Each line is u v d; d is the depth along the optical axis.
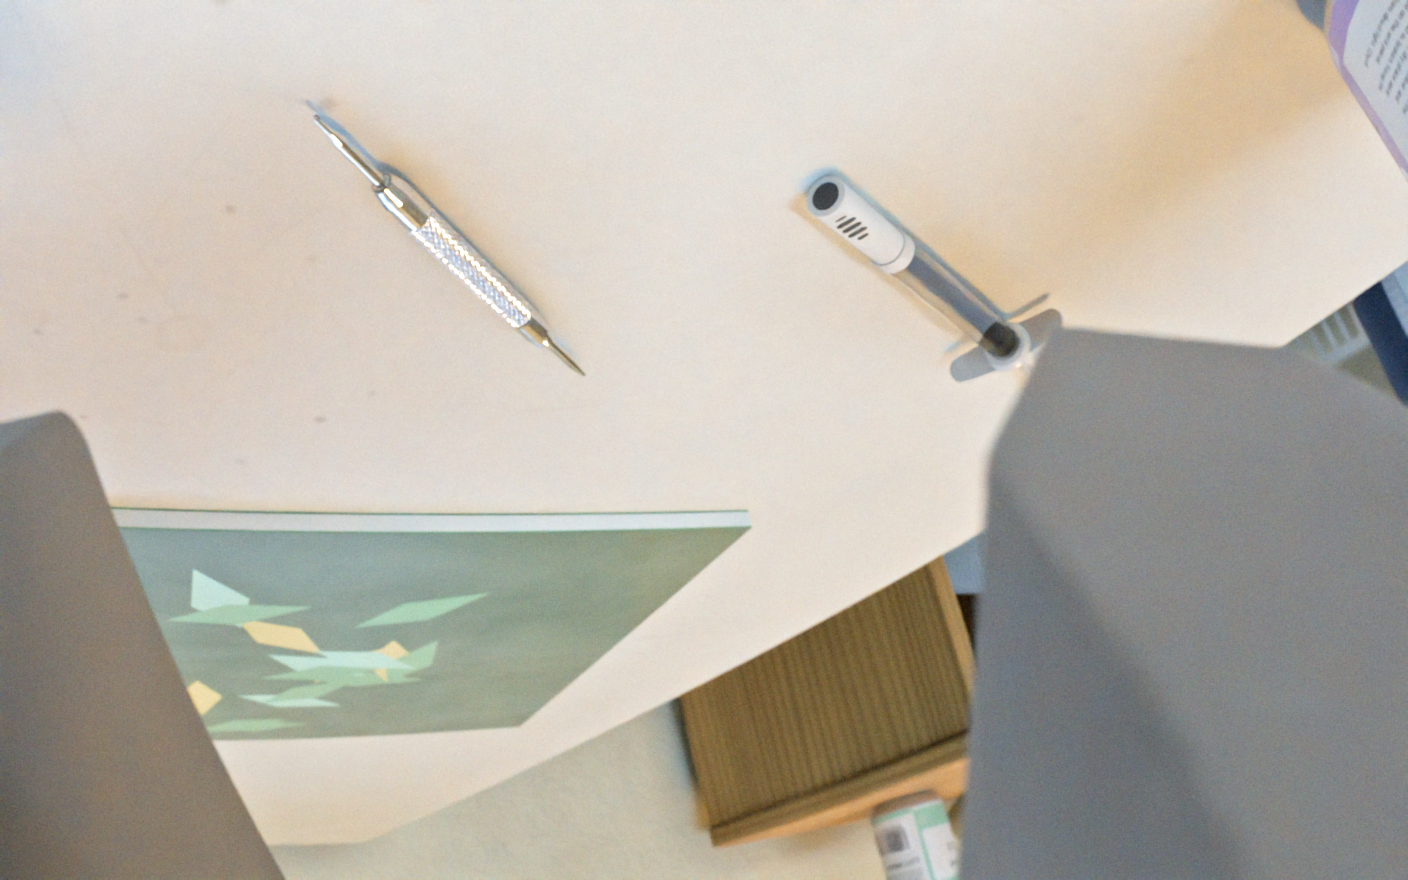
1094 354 0.051
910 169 0.173
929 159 0.172
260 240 0.148
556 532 0.255
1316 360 0.050
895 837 0.851
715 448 0.247
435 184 0.149
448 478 0.228
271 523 0.220
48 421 0.056
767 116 0.154
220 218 0.141
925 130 0.165
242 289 0.156
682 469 0.253
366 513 0.233
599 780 0.905
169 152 0.127
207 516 0.213
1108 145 0.180
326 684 0.324
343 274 0.160
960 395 0.255
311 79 0.125
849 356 0.224
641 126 0.149
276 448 0.200
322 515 0.228
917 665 0.778
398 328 0.176
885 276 0.200
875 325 0.215
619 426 0.226
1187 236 0.215
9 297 0.140
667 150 0.155
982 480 0.312
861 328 0.215
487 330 0.184
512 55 0.132
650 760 0.950
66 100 0.114
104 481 0.193
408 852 0.757
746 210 0.172
